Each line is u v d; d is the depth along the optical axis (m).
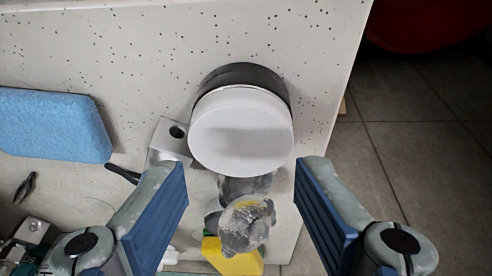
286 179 0.243
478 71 0.799
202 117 0.132
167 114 0.190
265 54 0.149
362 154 0.596
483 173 0.539
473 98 0.710
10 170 0.263
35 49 0.156
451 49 0.903
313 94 0.168
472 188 0.516
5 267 0.317
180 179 0.101
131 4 0.133
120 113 0.192
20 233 0.330
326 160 0.094
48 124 0.174
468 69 0.810
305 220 0.092
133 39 0.147
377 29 0.755
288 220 0.307
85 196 0.294
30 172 0.263
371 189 0.529
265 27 0.137
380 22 0.770
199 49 0.149
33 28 0.146
